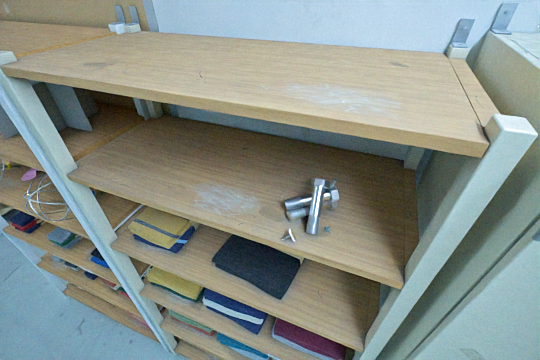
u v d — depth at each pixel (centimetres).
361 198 68.5
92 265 133.8
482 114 36.4
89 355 175.9
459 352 47.3
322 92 43.5
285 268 85.4
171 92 44.4
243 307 102.2
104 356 175.3
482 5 56.2
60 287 196.0
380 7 63.0
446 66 54.0
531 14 54.2
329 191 60.6
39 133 69.4
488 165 31.8
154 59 61.0
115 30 89.7
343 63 56.6
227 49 67.8
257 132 96.9
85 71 54.3
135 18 89.3
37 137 70.9
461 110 37.4
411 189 71.0
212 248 97.7
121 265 107.9
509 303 36.5
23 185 128.0
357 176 75.7
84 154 89.3
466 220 37.1
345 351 94.4
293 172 77.6
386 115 36.5
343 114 36.9
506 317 38.2
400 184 72.7
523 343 40.0
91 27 97.2
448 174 60.2
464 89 43.8
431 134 32.4
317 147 88.2
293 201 60.9
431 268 44.8
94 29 93.7
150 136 95.5
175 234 93.3
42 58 62.9
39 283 217.0
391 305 55.5
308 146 88.8
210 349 135.3
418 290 49.2
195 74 51.8
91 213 89.3
